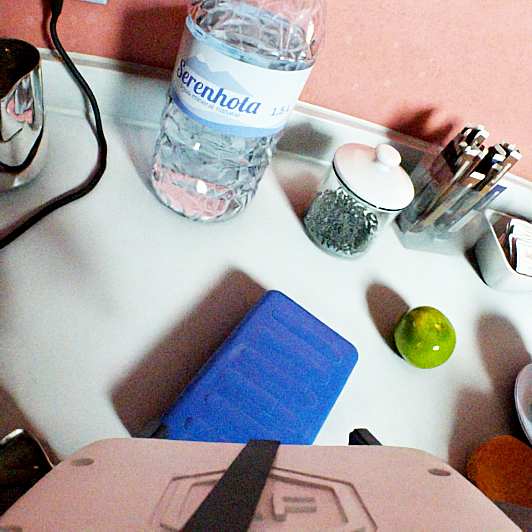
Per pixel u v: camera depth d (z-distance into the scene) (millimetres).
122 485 77
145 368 303
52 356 281
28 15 343
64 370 279
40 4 337
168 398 296
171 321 333
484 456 331
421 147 522
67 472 82
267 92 292
